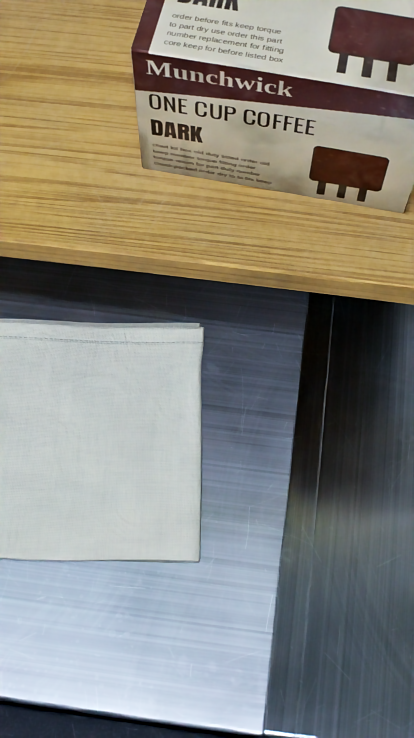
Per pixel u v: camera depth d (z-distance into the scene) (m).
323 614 0.662
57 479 0.701
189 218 0.541
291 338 0.755
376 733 0.628
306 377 0.740
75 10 0.611
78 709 0.634
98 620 0.659
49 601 0.664
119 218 0.540
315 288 0.537
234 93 0.479
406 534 0.687
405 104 0.461
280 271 0.527
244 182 0.547
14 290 0.771
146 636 0.654
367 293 0.535
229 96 0.482
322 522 0.691
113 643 0.652
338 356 0.748
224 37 0.469
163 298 0.769
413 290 0.525
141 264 0.538
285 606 0.664
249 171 0.537
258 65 0.461
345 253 0.532
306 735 0.627
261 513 0.693
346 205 0.546
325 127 0.489
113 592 0.667
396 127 0.477
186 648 0.651
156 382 0.735
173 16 0.475
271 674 0.644
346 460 0.711
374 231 0.538
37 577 0.671
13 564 0.675
